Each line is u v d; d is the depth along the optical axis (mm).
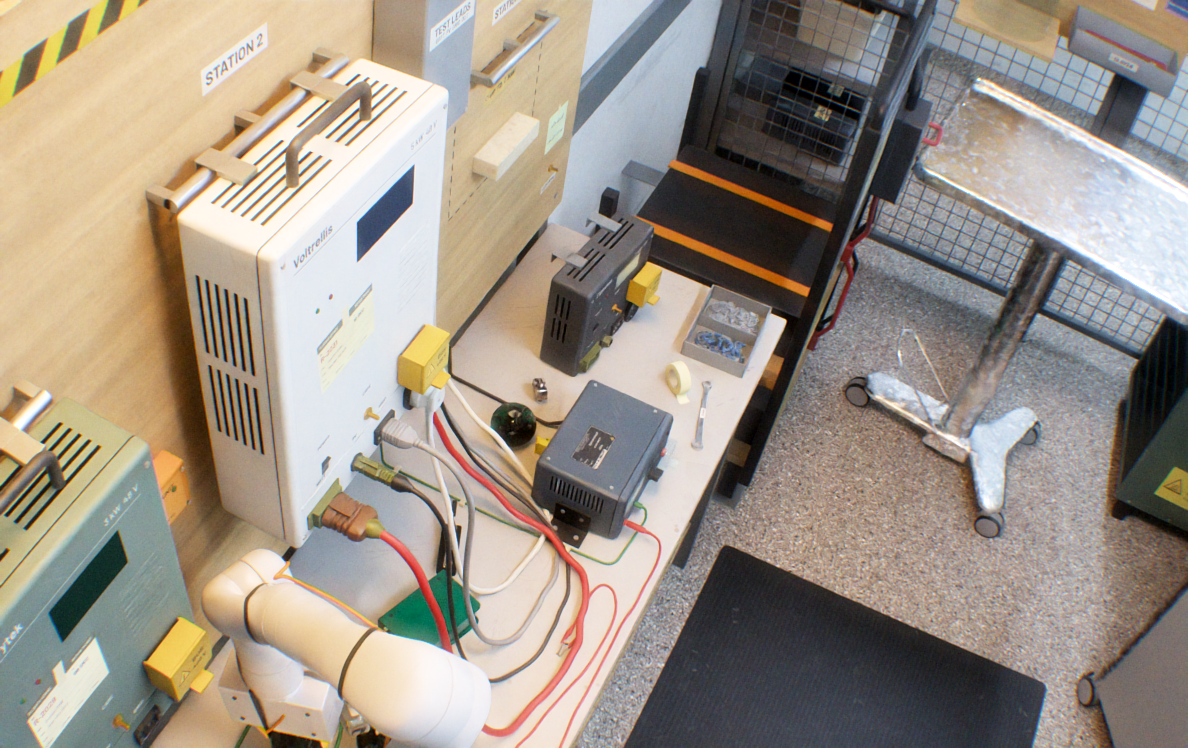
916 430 3127
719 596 2691
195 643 1030
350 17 1192
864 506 2927
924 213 3799
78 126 855
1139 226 2356
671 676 2534
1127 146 4289
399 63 1263
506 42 1621
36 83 785
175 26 918
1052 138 2538
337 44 1192
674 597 2681
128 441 887
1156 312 3635
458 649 1508
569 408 1969
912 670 2605
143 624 989
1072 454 3138
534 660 1637
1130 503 2908
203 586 1419
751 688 2534
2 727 809
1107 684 2464
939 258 3448
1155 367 3023
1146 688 2302
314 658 1058
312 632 1075
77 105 843
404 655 977
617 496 1719
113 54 857
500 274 2067
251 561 1218
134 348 1067
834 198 3782
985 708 2550
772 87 3936
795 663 2589
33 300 889
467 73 1372
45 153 830
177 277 1091
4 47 734
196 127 1015
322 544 1728
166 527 967
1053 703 2576
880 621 2690
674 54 2923
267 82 1097
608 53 2346
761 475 2957
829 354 3283
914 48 2157
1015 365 3356
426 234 1238
